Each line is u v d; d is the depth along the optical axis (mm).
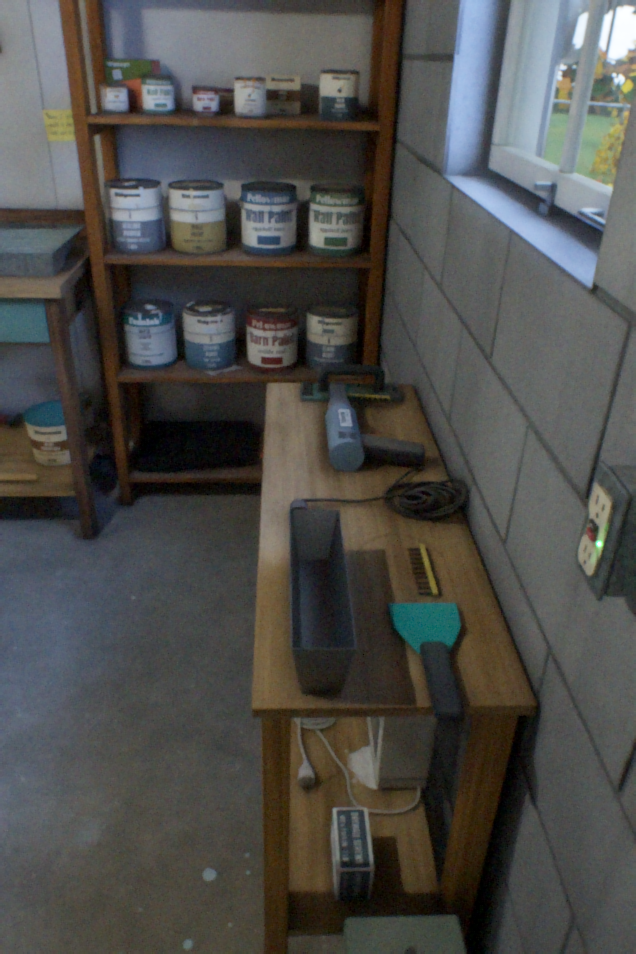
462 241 1299
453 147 1433
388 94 1985
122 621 2086
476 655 963
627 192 678
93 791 1608
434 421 1529
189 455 2650
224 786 1627
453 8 1372
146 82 2007
